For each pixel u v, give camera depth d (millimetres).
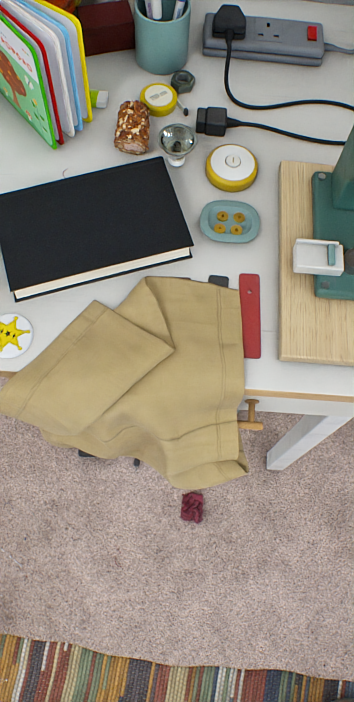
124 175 746
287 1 900
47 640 1287
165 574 1340
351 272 699
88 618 1305
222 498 1397
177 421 711
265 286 740
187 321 715
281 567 1352
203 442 754
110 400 667
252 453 1432
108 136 805
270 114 825
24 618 1300
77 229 720
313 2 902
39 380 679
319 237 719
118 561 1346
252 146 806
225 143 806
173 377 685
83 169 787
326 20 890
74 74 701
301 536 1375
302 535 1375
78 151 796
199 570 1345
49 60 682
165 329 703
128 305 708
